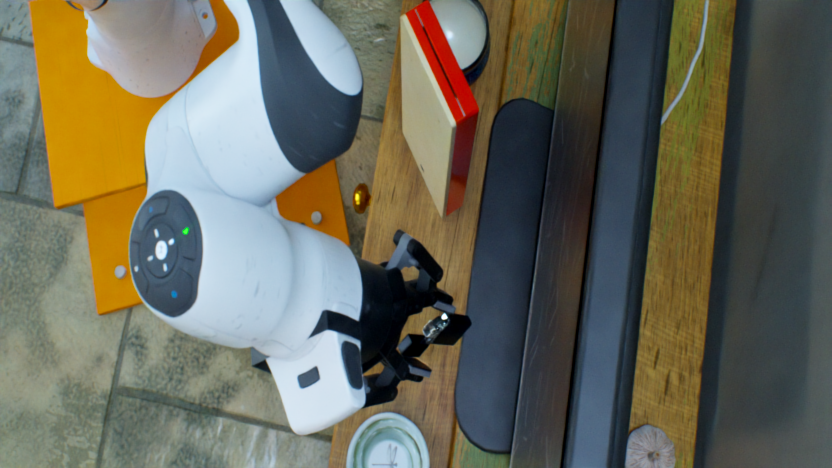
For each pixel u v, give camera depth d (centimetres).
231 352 175.4
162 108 78.0
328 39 73.2
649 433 116.8
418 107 108.7
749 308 114.3
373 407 120.4
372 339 84.6
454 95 96.9
